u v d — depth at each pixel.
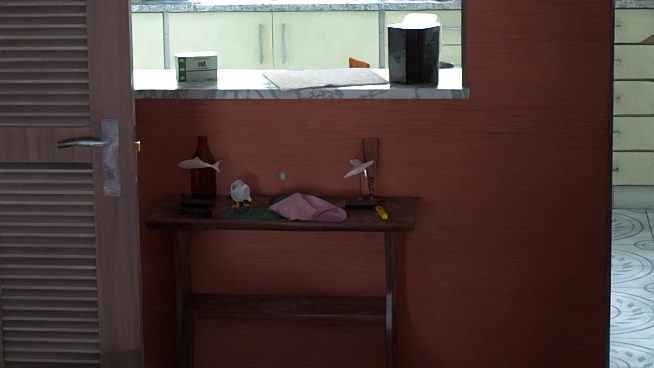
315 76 5.748
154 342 5.848
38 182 4.631
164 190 5.746
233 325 5.793
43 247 4.680
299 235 5.701
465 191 5.588
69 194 4.642
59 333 4.712
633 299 6.863
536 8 5.447
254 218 5.394
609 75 5.445
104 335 4.674
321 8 8.154
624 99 8.030
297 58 8.241
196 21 8.286
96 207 4.613
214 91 5.628
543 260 5.588
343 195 5.653
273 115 5.642
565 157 5.517
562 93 5.482
